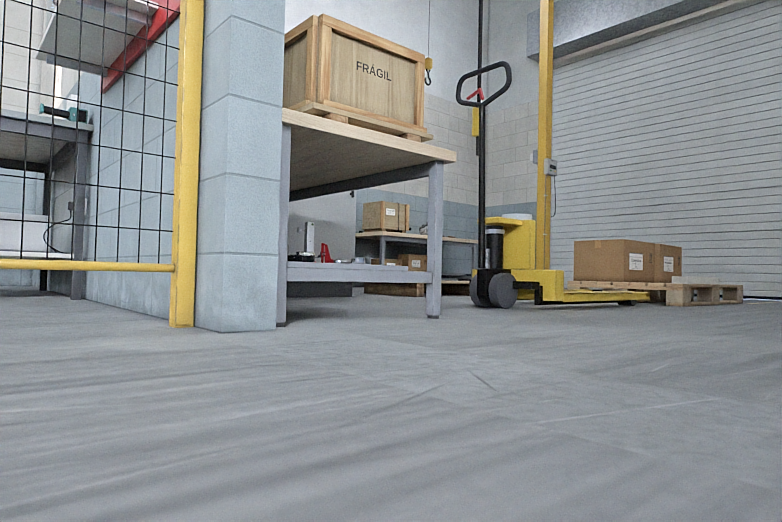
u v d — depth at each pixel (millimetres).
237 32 1322
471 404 634
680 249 4288
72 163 2938
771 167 5001
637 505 360
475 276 2695
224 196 1305
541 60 5416
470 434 513
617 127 6171
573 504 359
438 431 521
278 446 465
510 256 2771
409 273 1819
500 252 2641
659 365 961
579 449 476
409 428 529
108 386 685
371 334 1349
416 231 6821
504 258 2800
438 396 672
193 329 1367
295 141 1681
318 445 470
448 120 7231
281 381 742
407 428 529
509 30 7518
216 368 829
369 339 1244
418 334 1374
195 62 1427
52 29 1892
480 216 2600
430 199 1914
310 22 1681
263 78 1369
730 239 5241
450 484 389
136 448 451
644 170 5913
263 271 1366
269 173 1378
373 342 1191
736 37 5263
